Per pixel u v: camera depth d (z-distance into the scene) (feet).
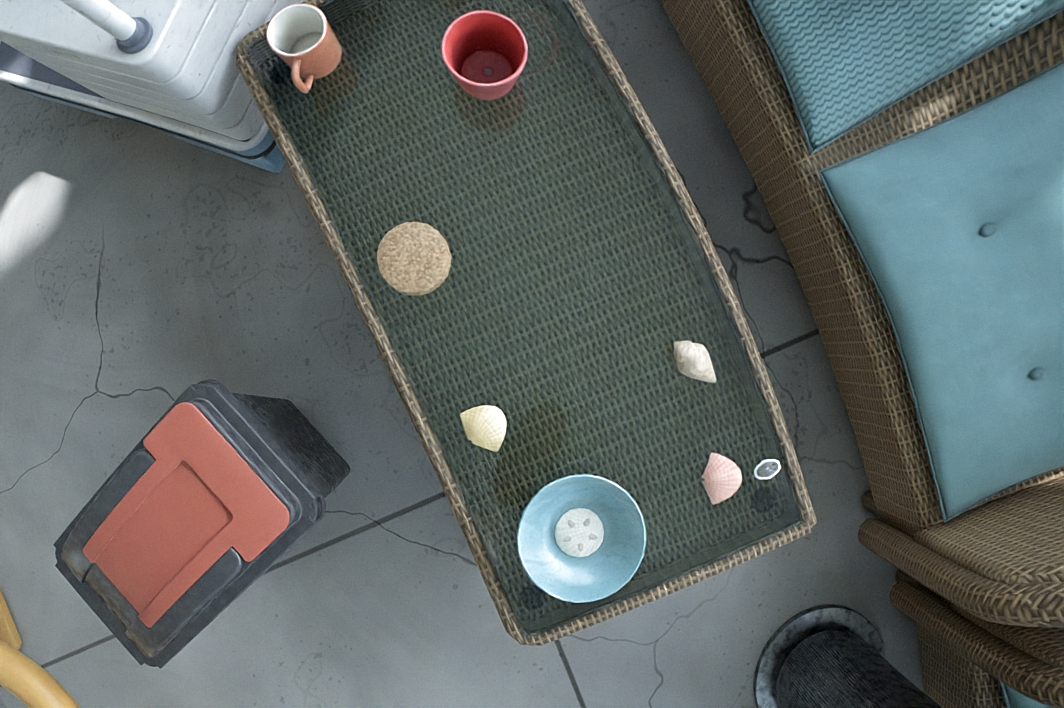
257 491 3.241
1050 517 2.675
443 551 4.802
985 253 2.607
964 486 2.905
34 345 5.145
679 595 4.509
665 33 3.709
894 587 3.765
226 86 3.150
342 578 5.001
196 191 4.618
